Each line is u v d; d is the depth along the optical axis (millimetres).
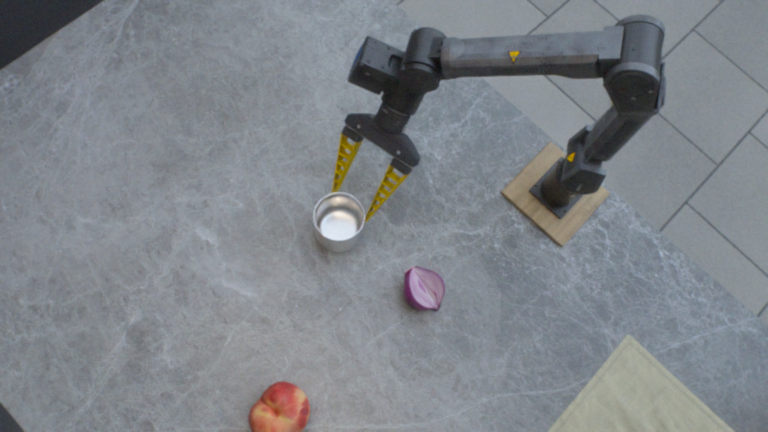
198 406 909
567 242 1053
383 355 960
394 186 921
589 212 1067
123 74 1082
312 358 948
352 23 1163
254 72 1108
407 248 1023
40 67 1071
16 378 898
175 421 899
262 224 1013
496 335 987
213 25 1133
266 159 1053
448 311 993
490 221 1053
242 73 1105
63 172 1011
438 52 766
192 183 1026
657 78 659
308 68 1121
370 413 929
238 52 1119
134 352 926
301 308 973
